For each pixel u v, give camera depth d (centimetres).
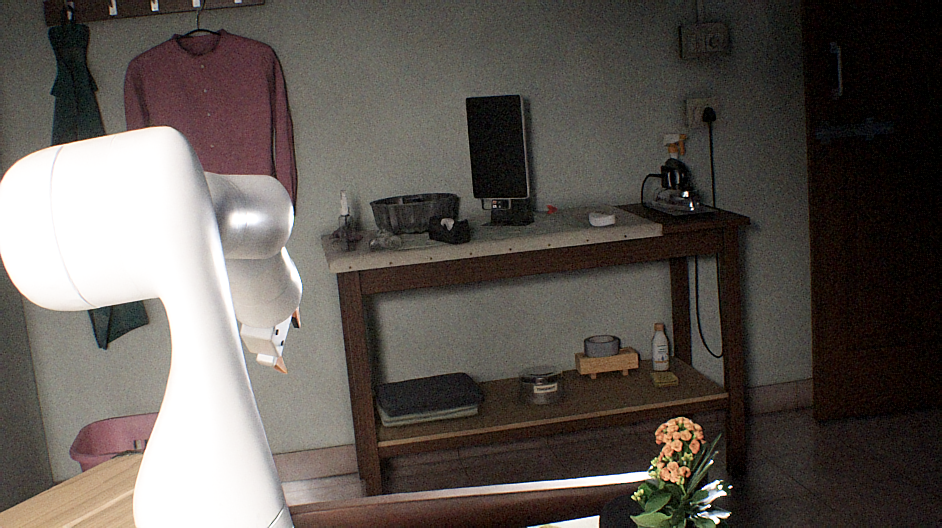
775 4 350.3
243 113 321.3
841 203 345.4
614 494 187.0
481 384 348.0
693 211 313.4
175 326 56.8
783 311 369.4
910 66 338.6
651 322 361.8
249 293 96.4
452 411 315.9
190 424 58.9
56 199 53.9
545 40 339.8
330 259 291.4
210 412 58.8
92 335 331.9
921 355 356.7
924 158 345.5
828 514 288.1
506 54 338.5
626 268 357.1
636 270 357.8
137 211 53.7
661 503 135.9
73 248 54.0
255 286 95.5
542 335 356.2
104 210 53.7
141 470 62.5
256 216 83.1
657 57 346.7
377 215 319.5
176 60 316.3
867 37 336.1
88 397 334.9
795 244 365.9
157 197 54.0
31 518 132.6
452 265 297.1
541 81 341.8
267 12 324.3
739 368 315.4
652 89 348.3
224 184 77.3
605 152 349.2
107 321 319.7
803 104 357.8
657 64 347.1
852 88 338.8
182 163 55.7
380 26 330.7
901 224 348.3
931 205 347.8
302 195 335.5
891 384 357.9
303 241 338.0
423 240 306.3
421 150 339.3
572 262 302.7
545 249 300.7
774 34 352.0
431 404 314.0
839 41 335.8
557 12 338.9
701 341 366.1
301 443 348.9
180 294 55.7
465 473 343.9
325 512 178.9
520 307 353.3
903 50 337.6
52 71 316.6
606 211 332.6
